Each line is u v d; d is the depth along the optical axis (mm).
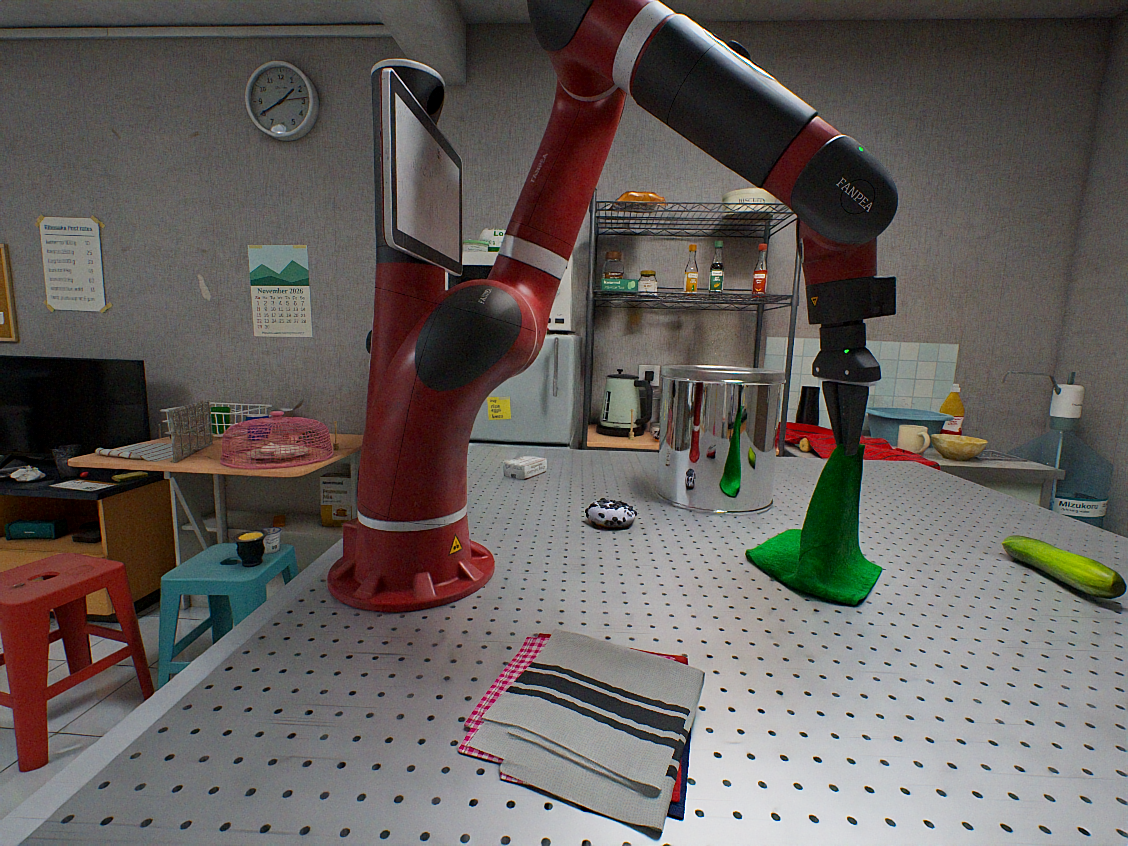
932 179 1943
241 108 2090
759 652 527
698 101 537
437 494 613
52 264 2233
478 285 615
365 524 620
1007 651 543
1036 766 392
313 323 2194
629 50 551
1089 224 1887
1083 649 551
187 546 2145
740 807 349
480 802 347
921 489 1168
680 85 539
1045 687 486
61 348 2292
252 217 2149
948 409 1958
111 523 1968
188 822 328
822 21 1896
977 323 2003
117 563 1562
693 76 531
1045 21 1845
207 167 2133
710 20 1918
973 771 386
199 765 369
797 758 392
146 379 2284
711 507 953
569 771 364
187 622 2054
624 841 323
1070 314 1949
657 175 2011
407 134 528
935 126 1917
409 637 534
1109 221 1812
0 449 2184
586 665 469
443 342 564
